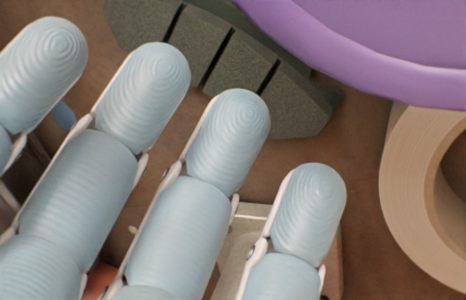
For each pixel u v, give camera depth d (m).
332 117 0.212
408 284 0.253
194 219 0.110
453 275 0.206
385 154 0.184
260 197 0.247
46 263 0.084
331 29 0.105
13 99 0.085
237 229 0.250
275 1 0.103
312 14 0.104
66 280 0.086
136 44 0.207
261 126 0.122
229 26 0.196
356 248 0.249
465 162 0.206
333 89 0.201
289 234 0.116
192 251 0.107
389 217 0.199
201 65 0.204
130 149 0.107
